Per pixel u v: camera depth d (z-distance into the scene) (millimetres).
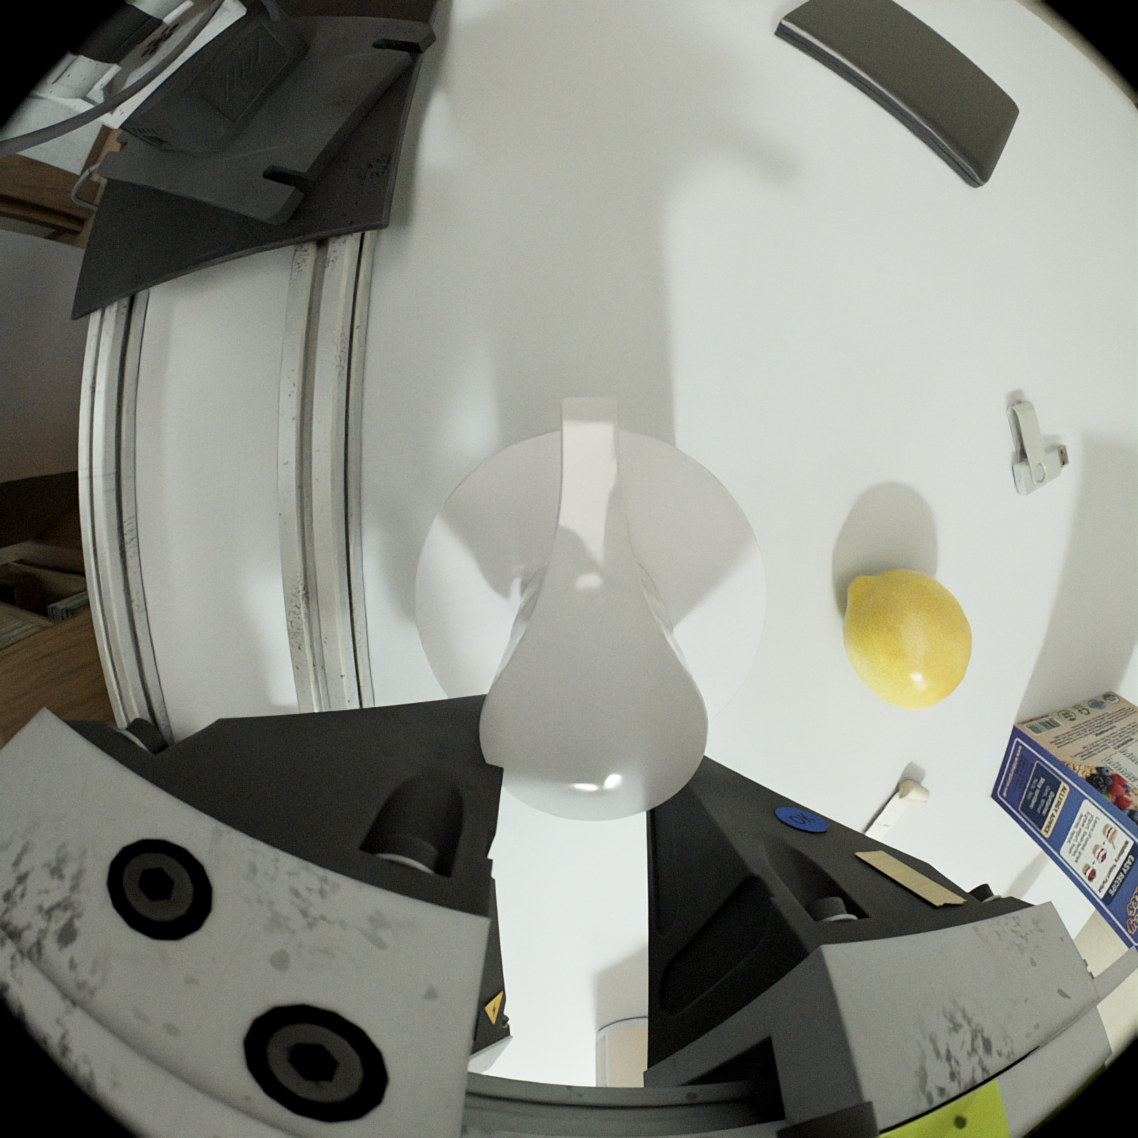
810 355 224
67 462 778
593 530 57
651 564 109
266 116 154
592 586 58
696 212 210
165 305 215
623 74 192
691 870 62
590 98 196
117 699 232
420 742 62
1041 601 247
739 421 231
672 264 216
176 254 177
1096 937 345
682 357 225
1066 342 213
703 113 197
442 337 224
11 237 437
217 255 178
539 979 305
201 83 105
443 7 176
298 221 177
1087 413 222
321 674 230
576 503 57
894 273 213
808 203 207
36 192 501
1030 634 251
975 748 267
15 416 595
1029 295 209
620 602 58
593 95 196
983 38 152
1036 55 141
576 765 62
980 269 208
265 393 228
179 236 174
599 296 220
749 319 221
